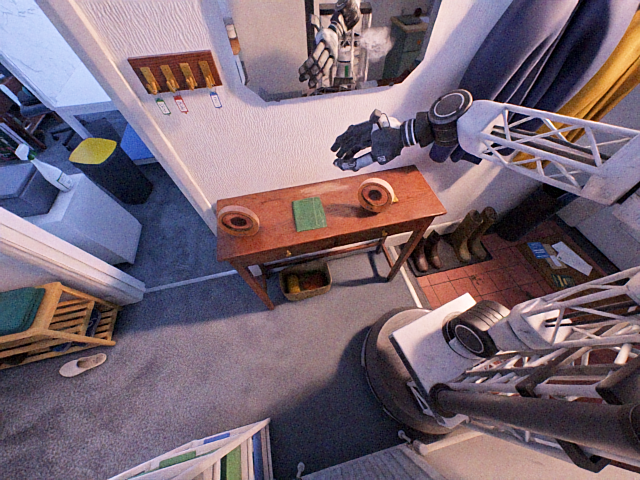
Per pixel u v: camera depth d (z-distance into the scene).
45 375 1.399
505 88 0.784
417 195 1.026
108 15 0.520
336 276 1.713
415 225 1.046
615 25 0.656
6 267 1.083
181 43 0.583
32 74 1.584
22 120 2.562
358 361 1.412
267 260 0.995
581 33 0.684
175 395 1.333
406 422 1.062
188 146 0.803
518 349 0.557
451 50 0.746
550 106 0.855
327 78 0.713
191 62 0.605
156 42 0.572
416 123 0.503
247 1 0.539
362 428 1.242
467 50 0.758
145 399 1.326
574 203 1.860
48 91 1.670
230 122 0.769
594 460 0.386
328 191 1.046
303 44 0.629
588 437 0.293
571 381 1.348
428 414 0.964
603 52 0.706
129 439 1.234
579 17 0.665
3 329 1.039
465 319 0.669
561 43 0.716
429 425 1.012
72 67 1.936
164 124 0.728
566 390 0.381
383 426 1.246
